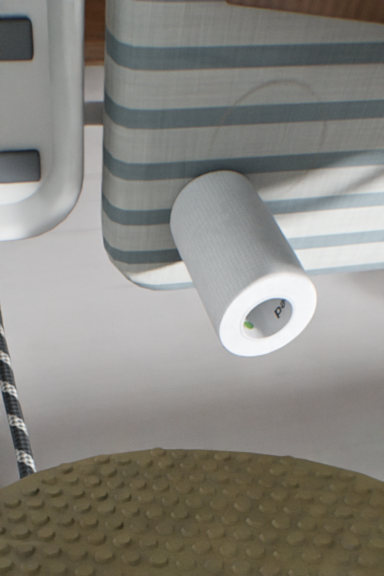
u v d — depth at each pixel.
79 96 0.247
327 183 0.304
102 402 0.535
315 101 0.268
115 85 0.249
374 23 0.248
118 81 0.247
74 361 0.558
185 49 0.239
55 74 0.246
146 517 0.105
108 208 0.296
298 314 0.266
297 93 0.263
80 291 0.609
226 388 0.555
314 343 0.596
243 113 0.265
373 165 0.302
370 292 0.644
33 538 0.100
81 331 0.579
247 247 0.254
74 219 0.671
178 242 0.291
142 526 0.102
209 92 0.254
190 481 0.114
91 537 0.099
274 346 0.280
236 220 0.263
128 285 0.620
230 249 0.257
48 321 0.583
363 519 0.104
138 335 0.582
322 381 0.569
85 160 0.734
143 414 0.531
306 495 0.109
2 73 0.244
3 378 0.285
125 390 0.544
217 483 0.114
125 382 0.549
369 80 0.266
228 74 0.250
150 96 0.250
